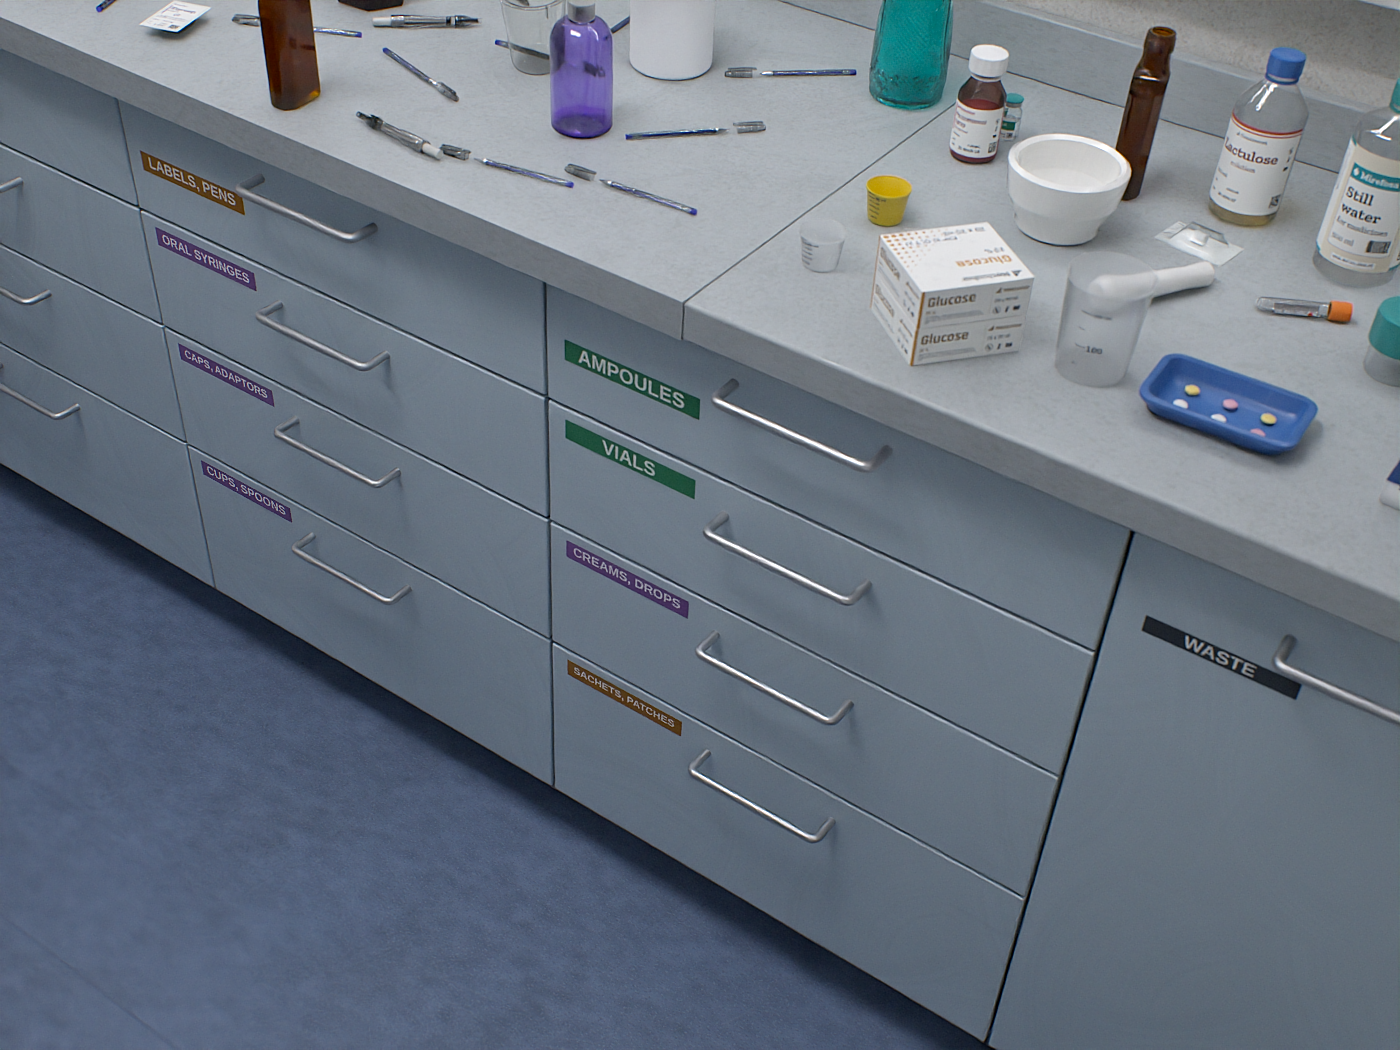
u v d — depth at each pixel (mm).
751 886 1868
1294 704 1287
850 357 1351
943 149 1645
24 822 2067
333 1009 1880
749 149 1627
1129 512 1245
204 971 1912
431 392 1732
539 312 1565
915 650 1506
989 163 1626
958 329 1334
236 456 2036
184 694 2247
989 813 1564
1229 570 1220
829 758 1663
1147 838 1458
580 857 2062
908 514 1422
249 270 1809
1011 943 1649
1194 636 1309
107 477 2268
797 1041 1875
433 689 2054
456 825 2092
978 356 1359
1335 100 1608
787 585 1562
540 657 1875
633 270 1440
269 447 1980
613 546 1688
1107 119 1714
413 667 2054
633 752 1866
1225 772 1365
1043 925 1604
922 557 1439
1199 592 1284
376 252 1662
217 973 1910
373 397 1799
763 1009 1905
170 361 2015
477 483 1776
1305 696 1277
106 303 2025
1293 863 1374
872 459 1377
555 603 1802
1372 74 1592
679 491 1582
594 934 1974
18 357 2234
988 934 1661
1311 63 1620
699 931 1984
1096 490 1253
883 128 1675
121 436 2182
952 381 1330
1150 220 1551
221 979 1904
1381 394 1343
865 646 1543
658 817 1906
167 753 2164
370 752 2181
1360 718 1258
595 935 1973
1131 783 1435
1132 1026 1605
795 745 1684
